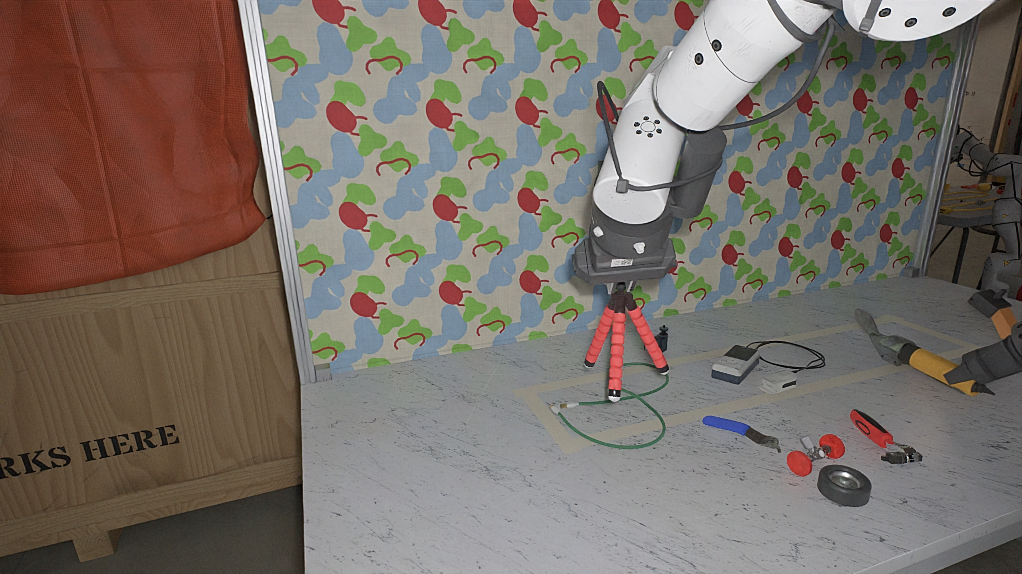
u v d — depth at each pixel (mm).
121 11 1385
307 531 734
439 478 830
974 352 957
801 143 1408
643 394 1041
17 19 1315
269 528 1854
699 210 568
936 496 766
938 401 1000
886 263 1643
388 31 1014
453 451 893
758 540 699
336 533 729
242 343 1734
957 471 815
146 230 1496
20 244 1408
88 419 1636
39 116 1373
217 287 1651
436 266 1173
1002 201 2390
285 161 1017
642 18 1171
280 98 986
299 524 1868
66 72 1358
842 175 1486
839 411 977
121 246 1493
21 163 1372
